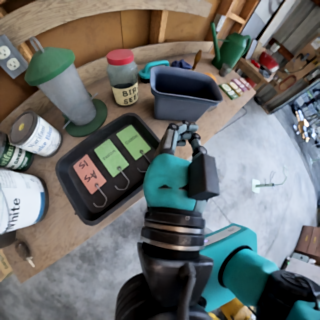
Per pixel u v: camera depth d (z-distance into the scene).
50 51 0.107
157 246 0.063
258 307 0.078
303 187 1.549
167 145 0.107
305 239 0.994
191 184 0.076
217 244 0.233
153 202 0.086
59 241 0.210
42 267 0.166
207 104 0.258
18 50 0.110
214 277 0.199
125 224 0.978
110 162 0.295
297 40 0.663
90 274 0.740
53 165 0.269
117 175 0.292
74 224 0.235
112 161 0.297
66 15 0.122
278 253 1.028
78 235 0.228
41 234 0.202
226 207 1.166
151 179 0.093
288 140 1.865
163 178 0.089
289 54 0.948
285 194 1.379
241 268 0.167
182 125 0.135
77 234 0.228
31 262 0.156
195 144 0.156
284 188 1.411
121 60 0.201
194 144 0.157
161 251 0.060
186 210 0.076
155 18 0.304
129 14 0.261
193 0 0.231
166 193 0.082
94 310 0.567
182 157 0.336
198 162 0.076
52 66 0.118
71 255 0.770
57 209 0.236
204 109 0.298
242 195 1.241
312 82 0.830
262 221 1.170
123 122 0.320
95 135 0.278
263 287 0.104
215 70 0.543
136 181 0.295
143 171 0.298
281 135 1.836
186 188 0.080
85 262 0.777
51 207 0.234
